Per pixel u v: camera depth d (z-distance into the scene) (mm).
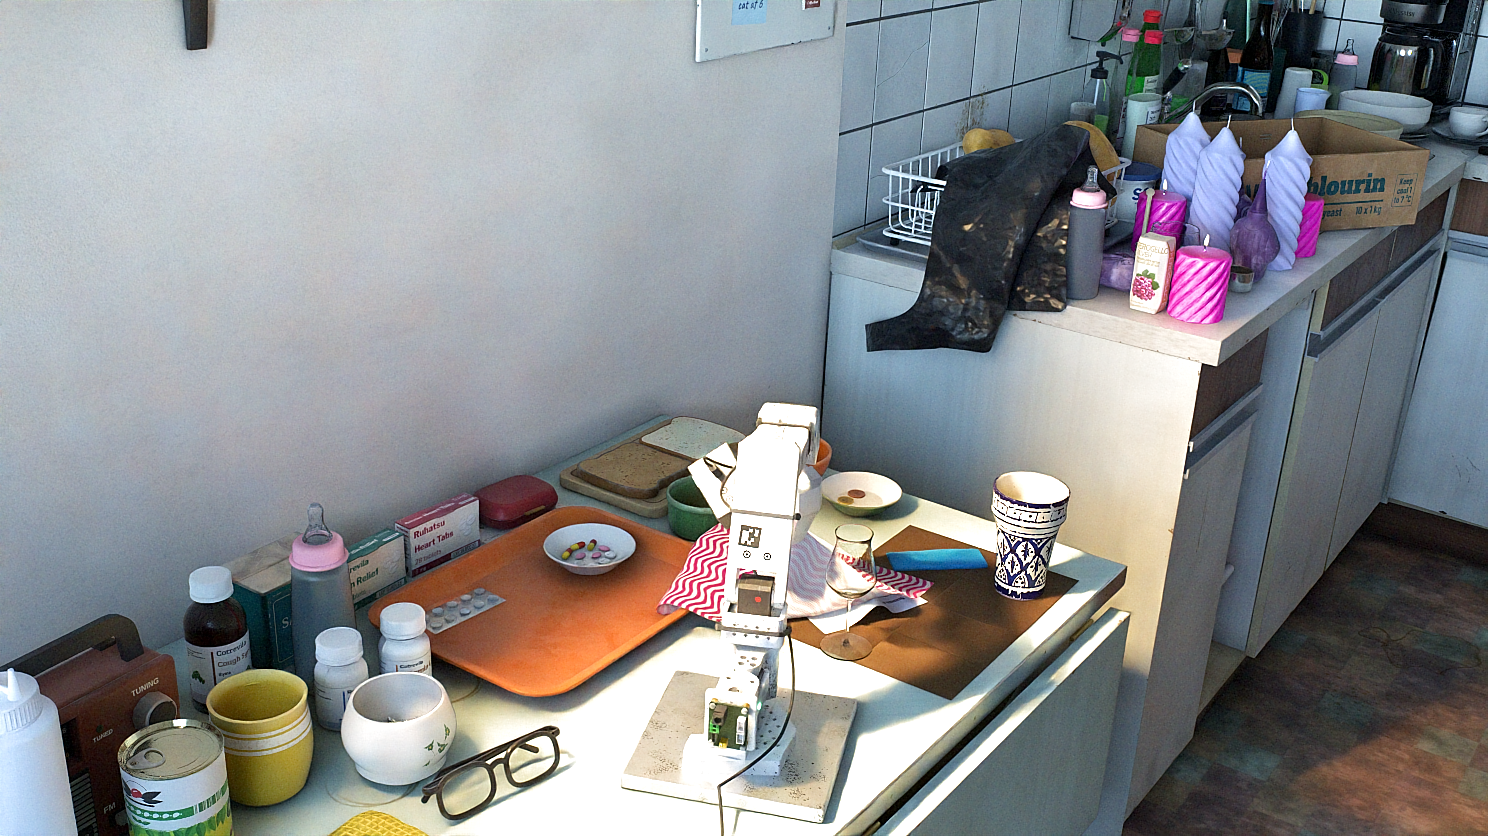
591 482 1790
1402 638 3034
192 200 1354
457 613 1524
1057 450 2157
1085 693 1587
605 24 1741
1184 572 2190
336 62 1444
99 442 1340
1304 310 2492
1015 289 2119
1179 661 2299
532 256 1743
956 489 2278
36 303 1256
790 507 1298
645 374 1981
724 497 1451
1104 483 2128
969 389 2213
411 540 1580
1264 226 2178
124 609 1408
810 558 1558
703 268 2026
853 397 2340
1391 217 2529
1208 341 1976
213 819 1125
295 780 1236
